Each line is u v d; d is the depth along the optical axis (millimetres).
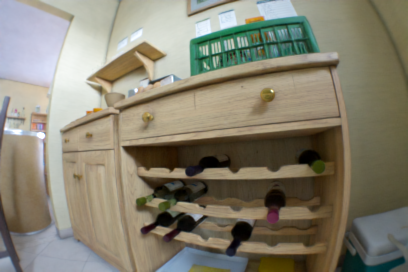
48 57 2147
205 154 865
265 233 571
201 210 520
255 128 383
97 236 727
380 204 456
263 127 374
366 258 270
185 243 894
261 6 767
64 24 1560
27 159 886
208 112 439
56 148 991
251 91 390
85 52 1221
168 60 1044
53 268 511
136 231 597
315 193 583
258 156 744
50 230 934
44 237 793
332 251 279
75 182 848
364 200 506
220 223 806
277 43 397
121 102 580
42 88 3145
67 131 929
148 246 637
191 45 505
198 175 531
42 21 1283
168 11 1093
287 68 345
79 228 868
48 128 945
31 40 1507
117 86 1290
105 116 682
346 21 542
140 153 687
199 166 518
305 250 361
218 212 493
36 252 575
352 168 555
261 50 416
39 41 1633
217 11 897
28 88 2739
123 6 1455
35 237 739
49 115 952
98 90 1388
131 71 1216
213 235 819
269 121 369
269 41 406
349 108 572
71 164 889
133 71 1203
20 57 1724
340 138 305
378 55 470
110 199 647
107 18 1402
